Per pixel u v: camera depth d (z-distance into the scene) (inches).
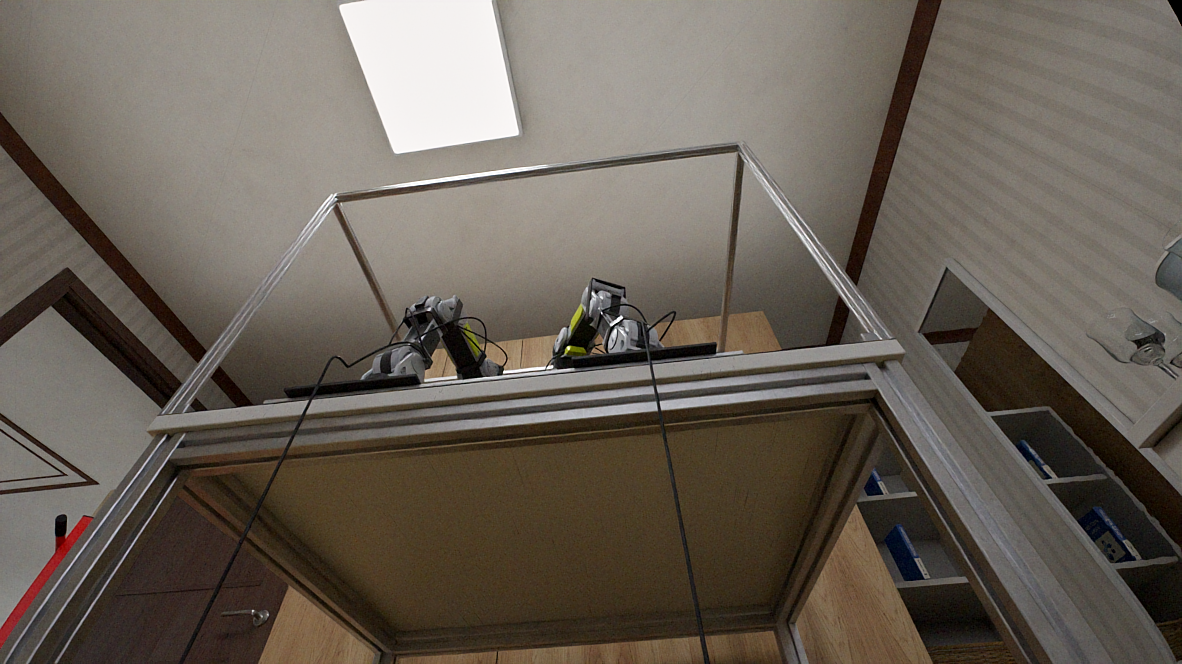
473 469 31.16
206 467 27.29
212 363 32.33
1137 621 47.50
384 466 30.72
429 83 68.74
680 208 85.62
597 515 35.39
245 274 92.18
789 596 41.82
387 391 27.81
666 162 80.07
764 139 77.85
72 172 78.37
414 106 70.72
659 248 90.92
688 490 33.50
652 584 43.81
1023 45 53.01
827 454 31.16
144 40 66.58
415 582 42.23
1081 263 49.56
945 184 67.59
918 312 77.02
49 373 107.79
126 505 24.57
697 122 75.90
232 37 66.65
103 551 22.84
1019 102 54.42
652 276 95.05
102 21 64.95
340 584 41.19
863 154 79.78
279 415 27.40
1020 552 17.99
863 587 52.37
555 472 31.61
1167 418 27.83
